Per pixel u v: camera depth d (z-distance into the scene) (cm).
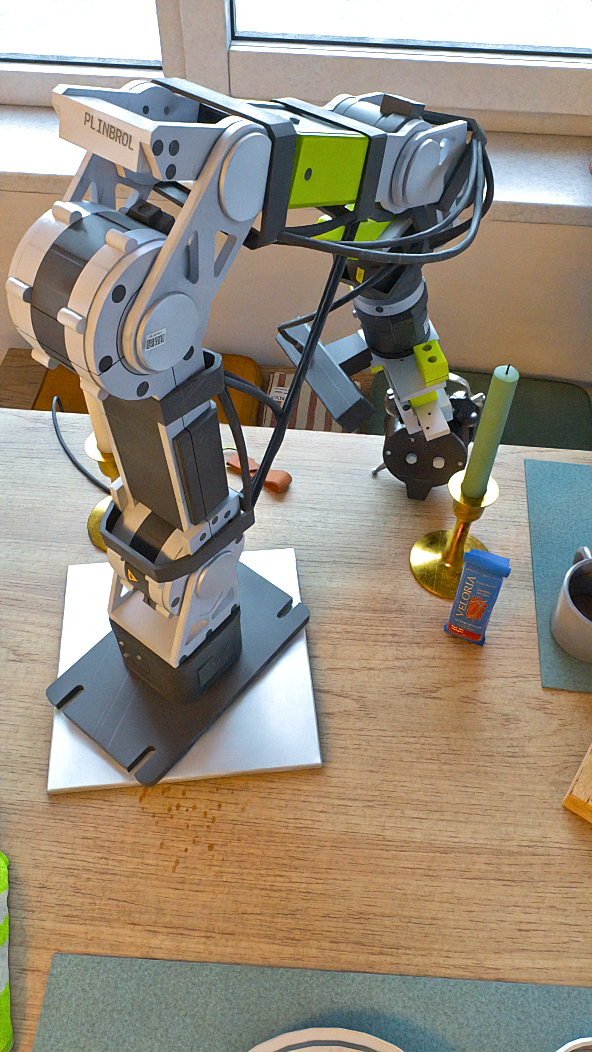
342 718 67.0
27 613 73.1
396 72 106.7
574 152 110.3
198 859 59.6
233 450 86.7
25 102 116.5
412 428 67.0
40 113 115.6
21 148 108.9
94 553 77.6
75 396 130.2
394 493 83.1
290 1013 53.2
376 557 77.8
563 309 130.8
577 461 86.4
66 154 108.0
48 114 115.5
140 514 55.7
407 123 49.7
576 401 131.3
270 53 106.3
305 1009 53.3
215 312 137.6
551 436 126.0
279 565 75.9
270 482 82.1
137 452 49.4
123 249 35.8
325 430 126.6
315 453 86.6
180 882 58.6
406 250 57.6
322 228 44.8
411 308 62.7
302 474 84.6
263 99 113.1
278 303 135.0
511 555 78.2
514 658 70.9
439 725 66.7
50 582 75.4
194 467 48.0
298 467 85.3
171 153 34.3
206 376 43.7
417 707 67.7
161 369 39.7
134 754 62.8
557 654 70.8
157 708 65.3
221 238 126.2
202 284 39.4
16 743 65.2
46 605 73.7
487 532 80.0
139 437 47.7
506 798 62.9
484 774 64.1
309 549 78.3
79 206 38.5
